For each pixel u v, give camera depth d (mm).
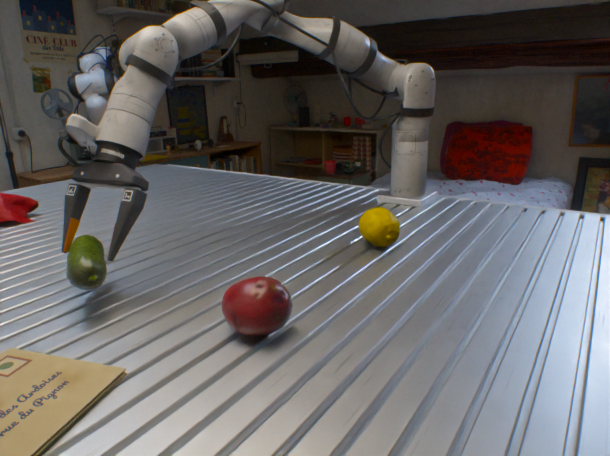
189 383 459
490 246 830
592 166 3370
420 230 954
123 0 2839
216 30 772
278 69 4036
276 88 4564
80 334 556
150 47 664
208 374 473
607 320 560
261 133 4470
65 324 581
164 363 494
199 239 915
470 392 435
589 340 539
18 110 2606
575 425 405
